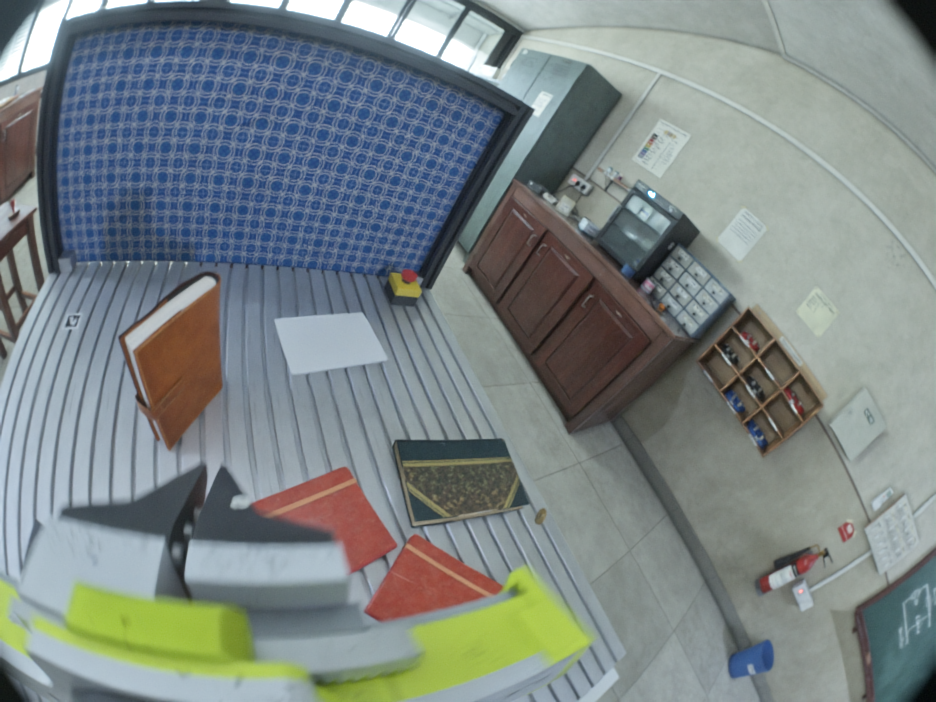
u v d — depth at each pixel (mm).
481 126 678
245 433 457
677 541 1814
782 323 1415
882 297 865
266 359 575
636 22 1686
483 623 70
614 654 454
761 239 1468
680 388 1957
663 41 1634
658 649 1180
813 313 1251
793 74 947
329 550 70
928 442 562
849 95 654
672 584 1536
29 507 153
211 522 66
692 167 1751
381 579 415
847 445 1013
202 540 58
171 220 509
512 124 662
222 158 483
